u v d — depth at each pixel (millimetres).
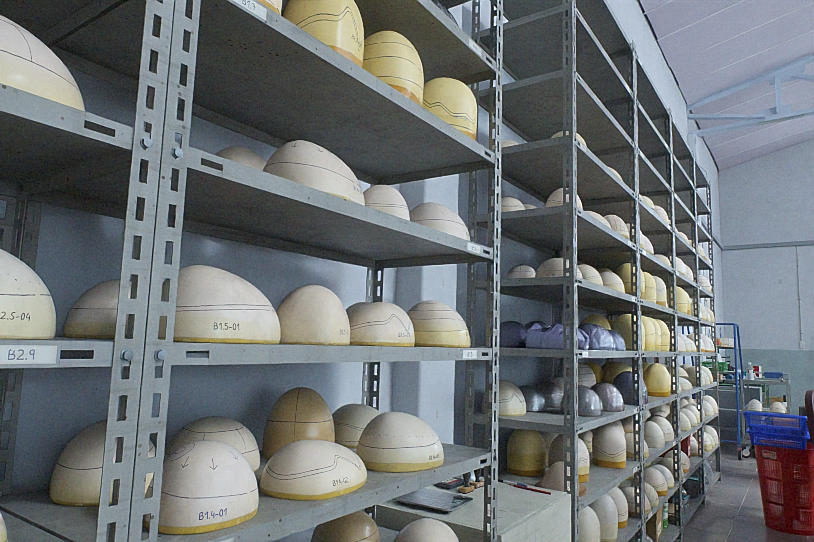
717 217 10595
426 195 2094
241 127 1419
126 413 697
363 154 1631
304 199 969
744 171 10745
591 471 2554
